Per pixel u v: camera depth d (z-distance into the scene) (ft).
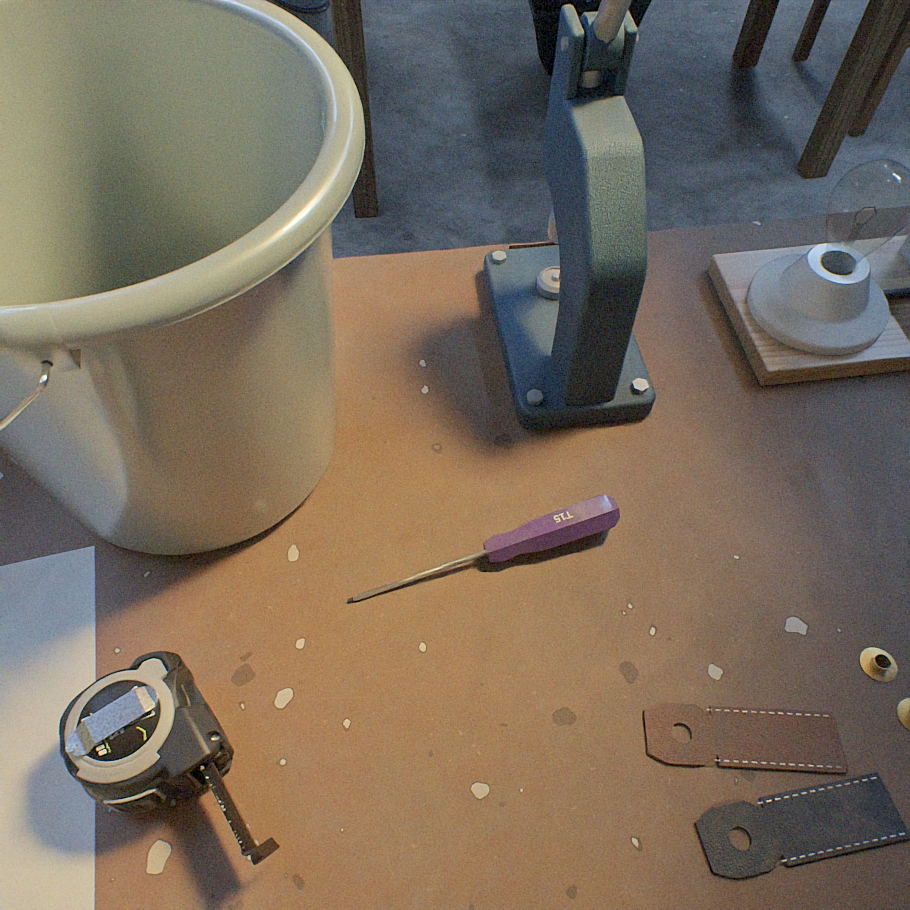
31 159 1.700
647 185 7.359
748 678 1.701
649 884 1.482
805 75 8.387
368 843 1.510
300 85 1.479
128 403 1.289
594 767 1.593
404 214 7.077
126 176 1.812
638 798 1.563
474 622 1.759
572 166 1.708
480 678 1.689
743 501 1.950
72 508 1.668
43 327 1.042
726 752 1.607
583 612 1.777
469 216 7.078
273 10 1.481
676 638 1.747
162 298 1.075
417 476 1.975
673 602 1.795
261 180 1.767
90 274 1.929
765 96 8.172
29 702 1.650
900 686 1.700
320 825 1.526
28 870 1.483
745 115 7.987
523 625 1.757
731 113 8.005
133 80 1.664
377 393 2.123
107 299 1.061
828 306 2.111
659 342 2.245
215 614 1.761
